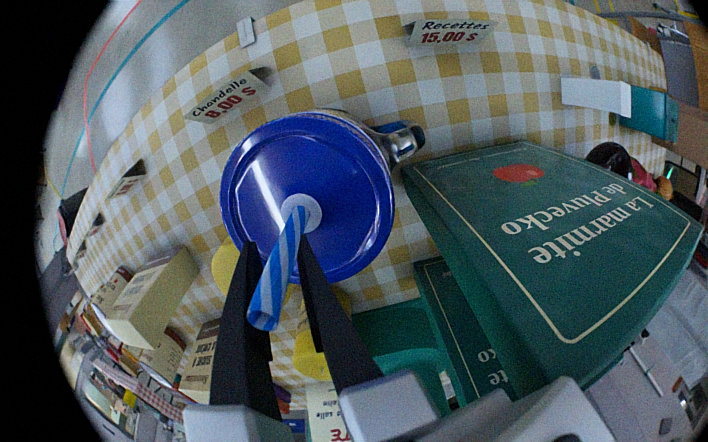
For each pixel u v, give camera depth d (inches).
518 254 3.28
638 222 2.85
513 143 8.65
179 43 17.49
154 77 18.41
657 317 28.84
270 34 5.34
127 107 17.82
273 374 14.48
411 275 11.45
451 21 5.05
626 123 8.66
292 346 12.84
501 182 5.60
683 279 21.05
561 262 2.85
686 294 19.53
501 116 8.39
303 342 7.77
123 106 17.03
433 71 7.18
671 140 6.06
